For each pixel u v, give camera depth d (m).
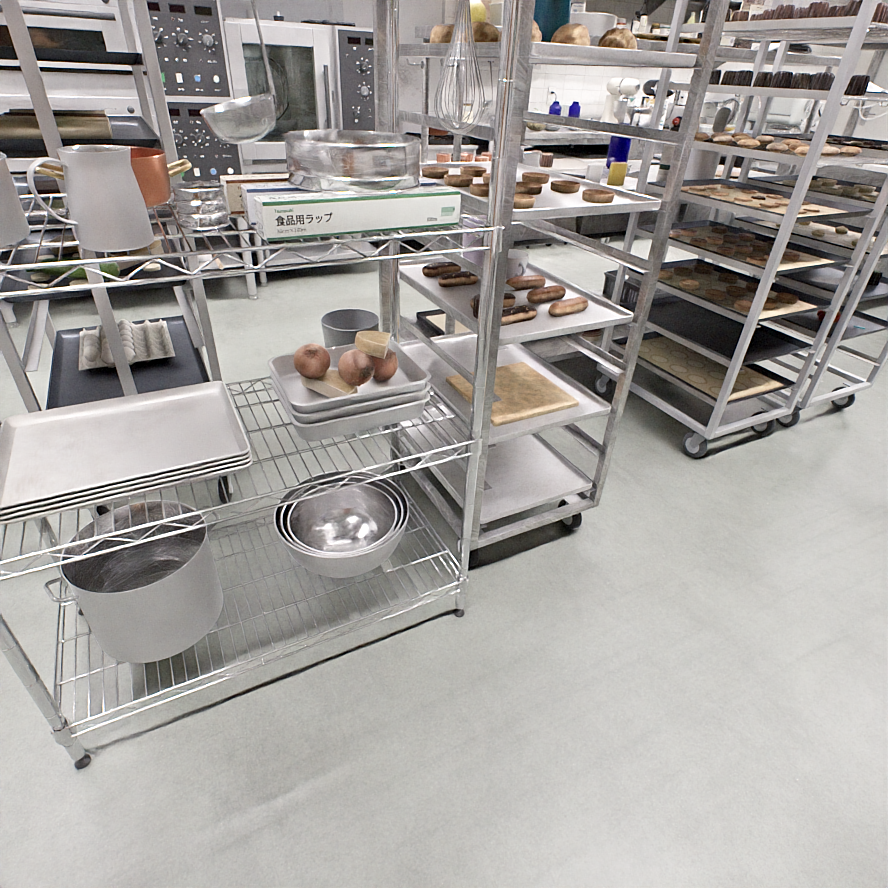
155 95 1.174
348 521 1.506
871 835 1.077
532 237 2.103
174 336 1.901
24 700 1.227
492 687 1.301
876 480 2.062
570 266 4.209
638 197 1.247
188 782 1.103
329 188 0.819
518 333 1.252
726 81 1.829
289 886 0.971
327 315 2.404
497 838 1.045
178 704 1.234
